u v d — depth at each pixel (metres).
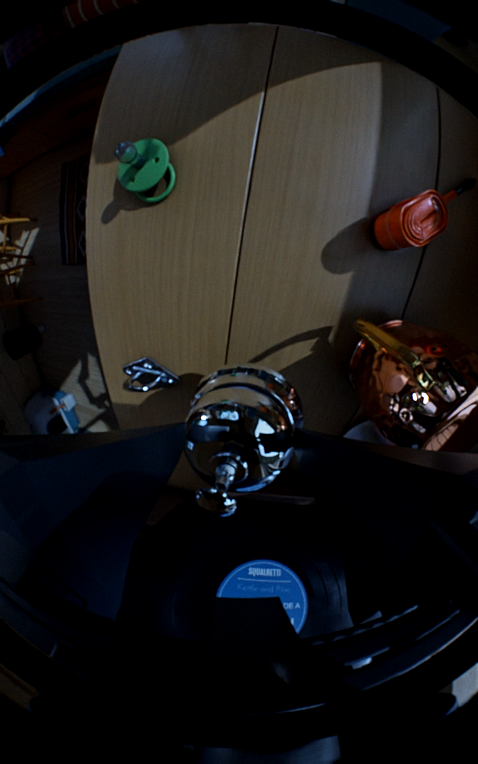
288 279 0.128
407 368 0.072
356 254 0.112
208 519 0.188
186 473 0.271
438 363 0.071
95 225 0.115
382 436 0.106
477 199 0.060
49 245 0.787
